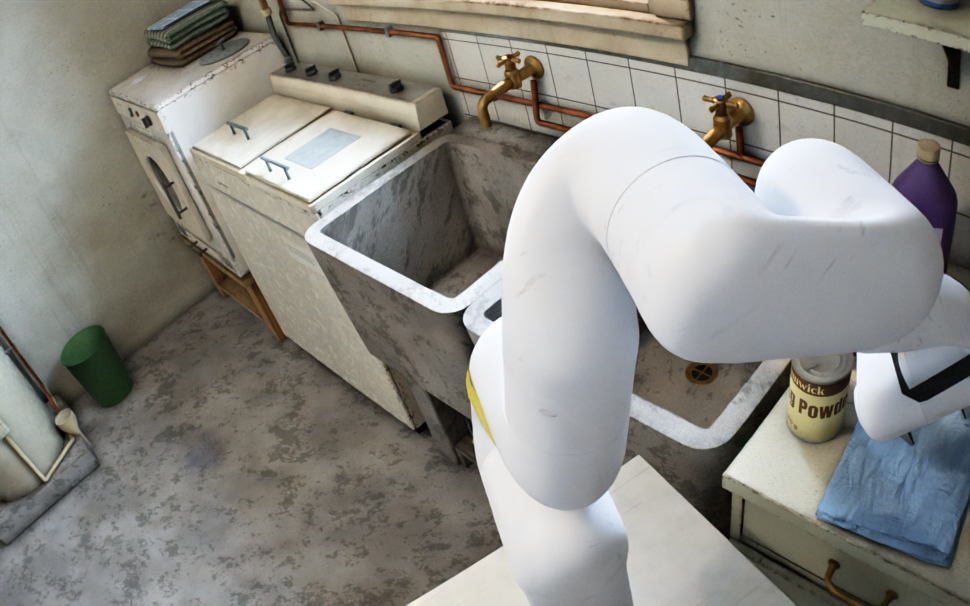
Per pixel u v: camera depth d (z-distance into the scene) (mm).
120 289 2870
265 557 2049
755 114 1220
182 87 2165
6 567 2211
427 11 1699
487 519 1986
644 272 343
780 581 936
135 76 2506
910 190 897
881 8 741
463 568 1885
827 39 1020
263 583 1980
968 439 803
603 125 416
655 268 334
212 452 2431
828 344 361
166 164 2299
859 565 806
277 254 2123
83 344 2769
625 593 628
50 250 2586
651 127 396
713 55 1215
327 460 2286
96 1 2354
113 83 2539
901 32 718
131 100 2284
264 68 2325
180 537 2172
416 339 1496
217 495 2276
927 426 846
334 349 2290
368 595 1883
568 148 423
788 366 1039
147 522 2249
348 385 2520
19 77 2250
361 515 2094
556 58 1504
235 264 2521
